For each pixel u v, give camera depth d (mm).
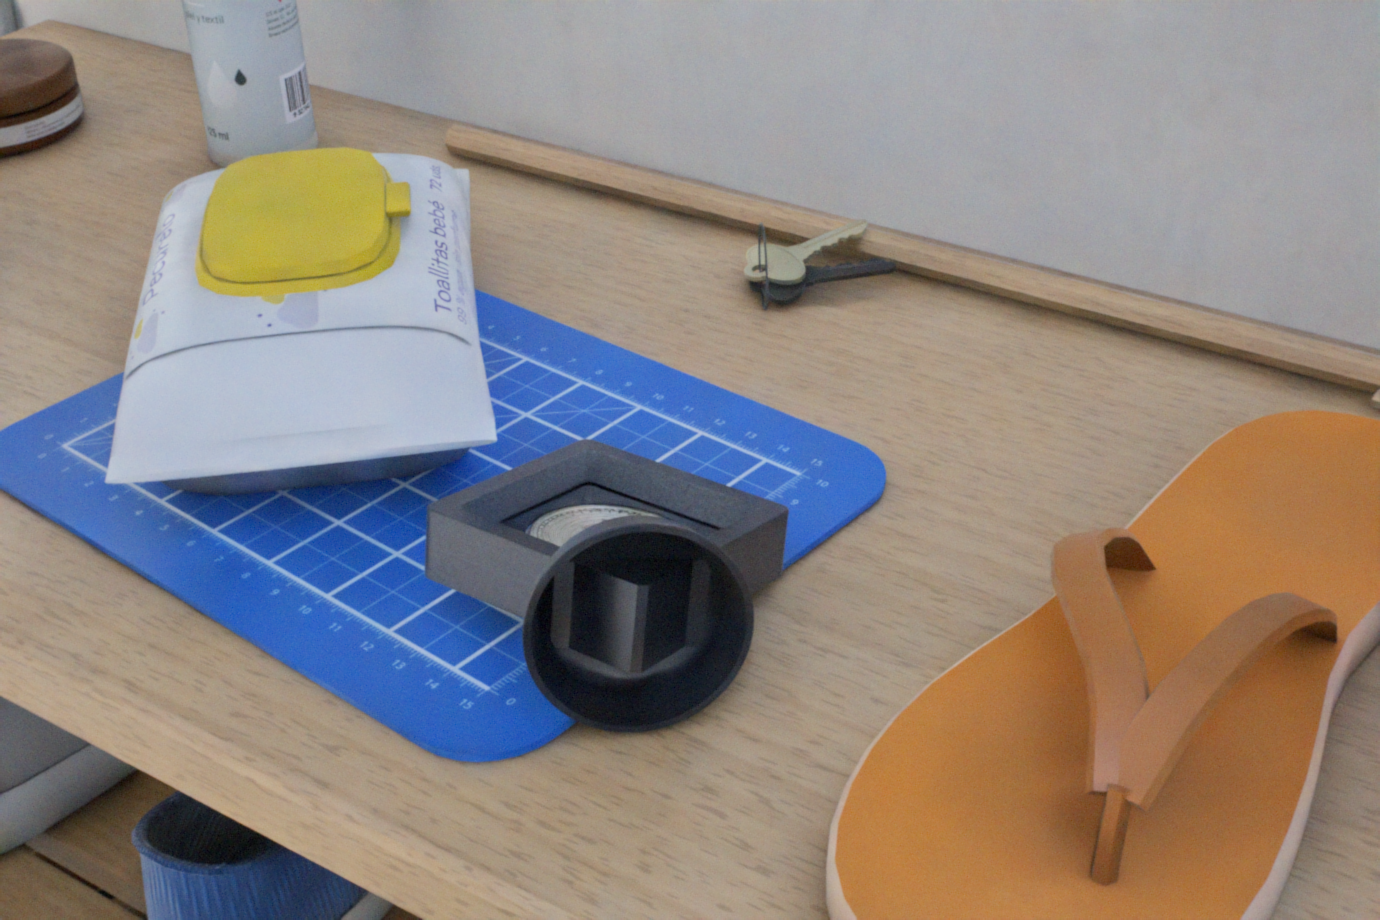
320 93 846
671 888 426
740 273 681
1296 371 603
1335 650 464
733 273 681
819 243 673
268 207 585
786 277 658
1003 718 450
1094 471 563
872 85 690
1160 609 484
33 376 637
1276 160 613
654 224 718
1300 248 623
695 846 437
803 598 515
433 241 588
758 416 591
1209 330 614
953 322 644
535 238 712
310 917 666
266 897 648
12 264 710
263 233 569
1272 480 532
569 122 784
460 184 654
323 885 668
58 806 743
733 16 711
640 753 464
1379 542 504
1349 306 622
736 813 445
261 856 642
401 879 448
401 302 552
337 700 486
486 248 706
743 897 422
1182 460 566
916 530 540
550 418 595
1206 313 619
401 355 542
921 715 450
